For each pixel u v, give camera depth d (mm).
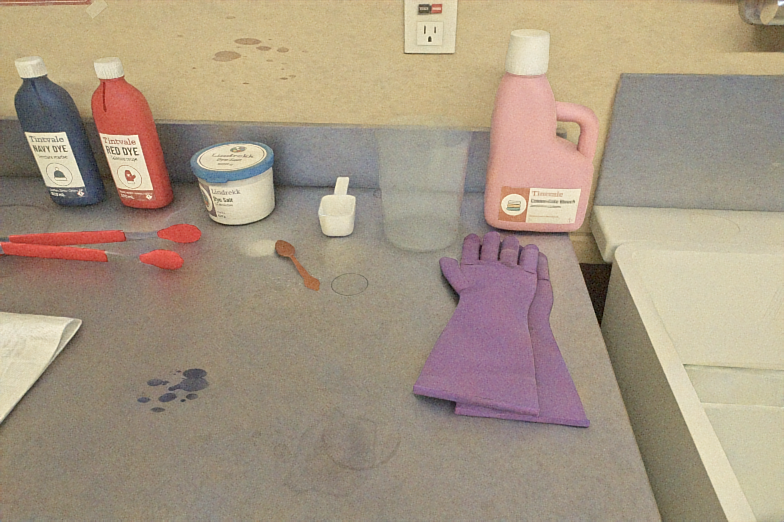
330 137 811
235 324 587
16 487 427
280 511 408
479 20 718
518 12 708
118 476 434
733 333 791
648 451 591
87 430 472
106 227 764
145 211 801
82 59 804
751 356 809
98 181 812
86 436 467
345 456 447
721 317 779
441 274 659
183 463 443
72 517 406
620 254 725
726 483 444
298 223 766
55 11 769
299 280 652
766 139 755
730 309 770
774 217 802
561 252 695
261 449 454
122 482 430
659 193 816
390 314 597
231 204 739
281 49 766
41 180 894
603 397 495
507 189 698
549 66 742
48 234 704
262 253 703
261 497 417
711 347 808
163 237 718
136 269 676
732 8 681
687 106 741
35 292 639
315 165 839
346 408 489
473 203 808
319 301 618
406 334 570
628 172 802
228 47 772
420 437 462
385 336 568
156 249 660
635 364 636
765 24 637
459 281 619
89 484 429
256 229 754
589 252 885
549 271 661
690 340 805
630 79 729
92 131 846
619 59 728
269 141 825
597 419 475
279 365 535
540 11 705
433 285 640
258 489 423
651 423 583
